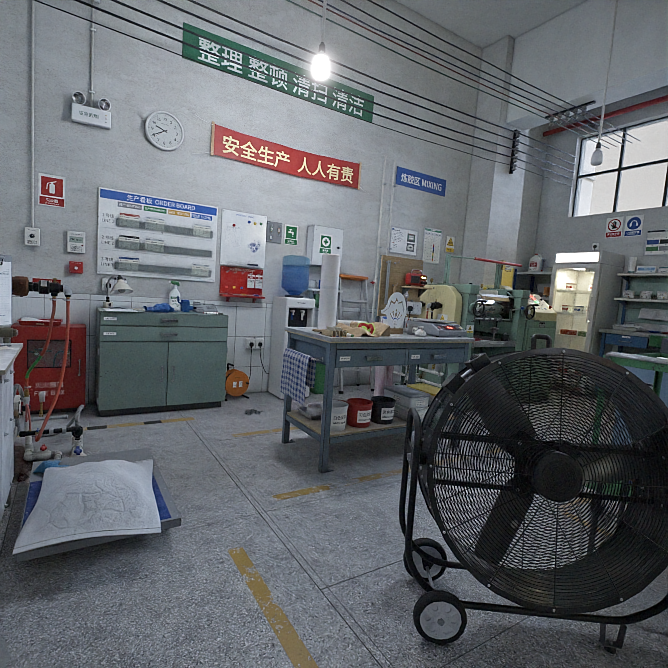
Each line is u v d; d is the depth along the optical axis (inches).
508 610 51.79
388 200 190.70
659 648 52.74
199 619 52.12
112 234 134.34
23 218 122.53
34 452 96.89
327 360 94.75
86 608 52.58
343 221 179.55
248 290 160.32
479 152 210.88
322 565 64.09
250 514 77.02
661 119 202.23
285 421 112.93
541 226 248.37
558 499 49.35
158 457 98.99
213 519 74.51
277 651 48.32
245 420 130.99
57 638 47.97
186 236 146.21
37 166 122.80
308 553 66.78
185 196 145.08
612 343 196.59
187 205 145.16
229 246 154.51
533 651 50.89
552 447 50.11
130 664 45.38
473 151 214.02
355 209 182.01
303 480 92.37
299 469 97.91
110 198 132.86
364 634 51.62
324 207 173.96
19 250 122.92
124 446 104.04
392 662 47.95
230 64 147.40
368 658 48.25
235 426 124.73
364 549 68.88
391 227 192.97
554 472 49.62
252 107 153.53
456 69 202.70
